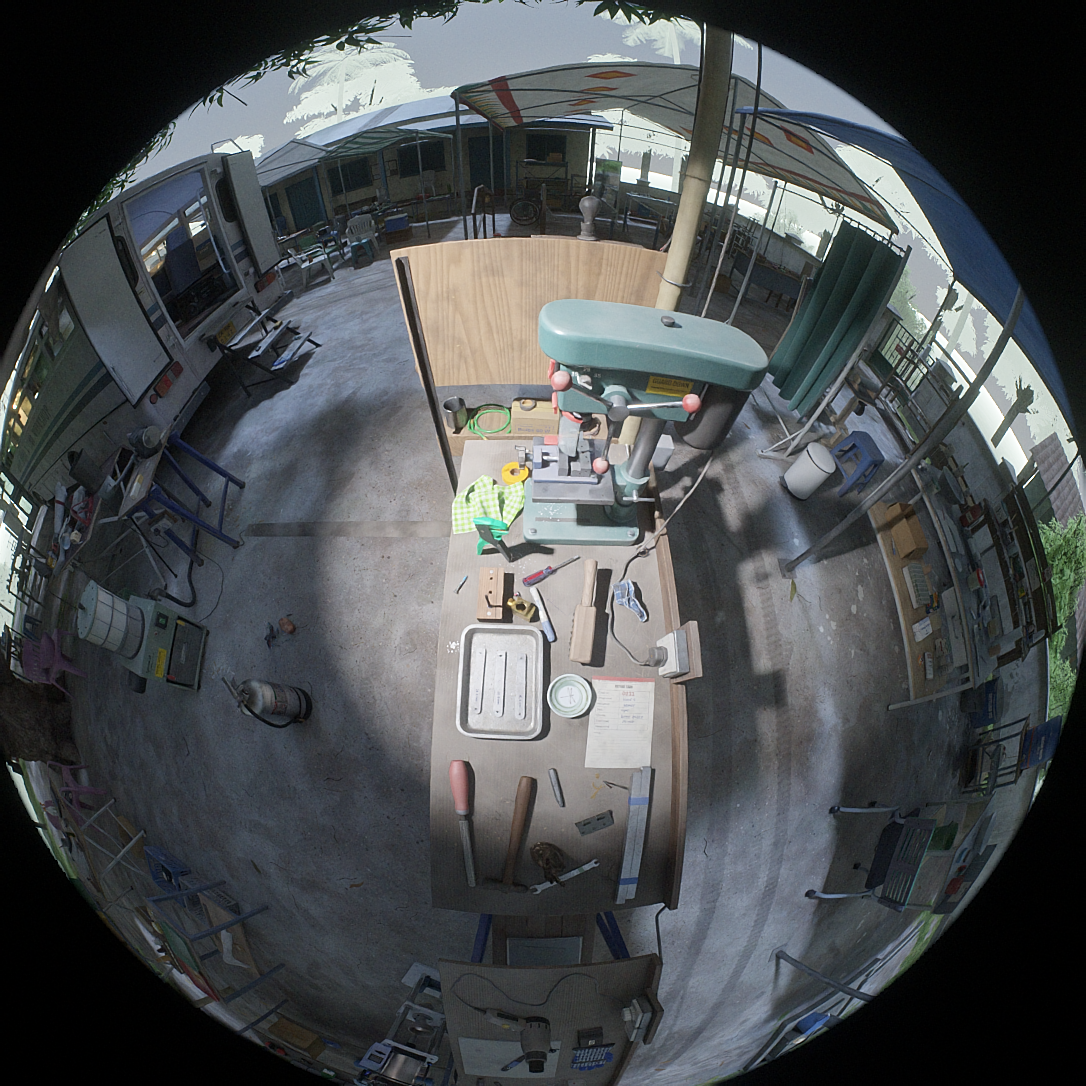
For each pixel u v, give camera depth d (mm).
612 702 733
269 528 1843
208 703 1352
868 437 1728
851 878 795
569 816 622
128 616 924
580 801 637
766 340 3018
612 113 7741
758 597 1675
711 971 692
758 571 1743
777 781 1235
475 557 888
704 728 1396
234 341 1981
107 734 1038
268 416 2341
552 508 912
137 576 1674
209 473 2095
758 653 1542
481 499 919
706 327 443
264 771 1236
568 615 824
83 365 689
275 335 2286
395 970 760
